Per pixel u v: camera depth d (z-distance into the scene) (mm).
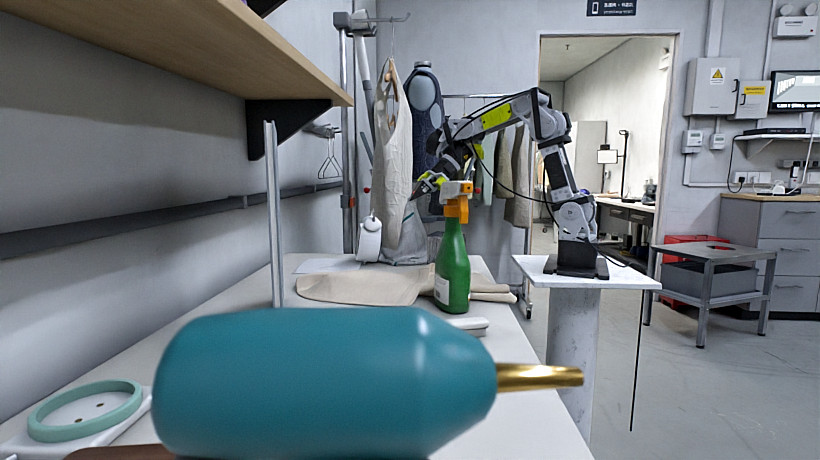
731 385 2016
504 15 3011
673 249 2594
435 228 3276
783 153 3063
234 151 875
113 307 544
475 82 3092
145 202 603
